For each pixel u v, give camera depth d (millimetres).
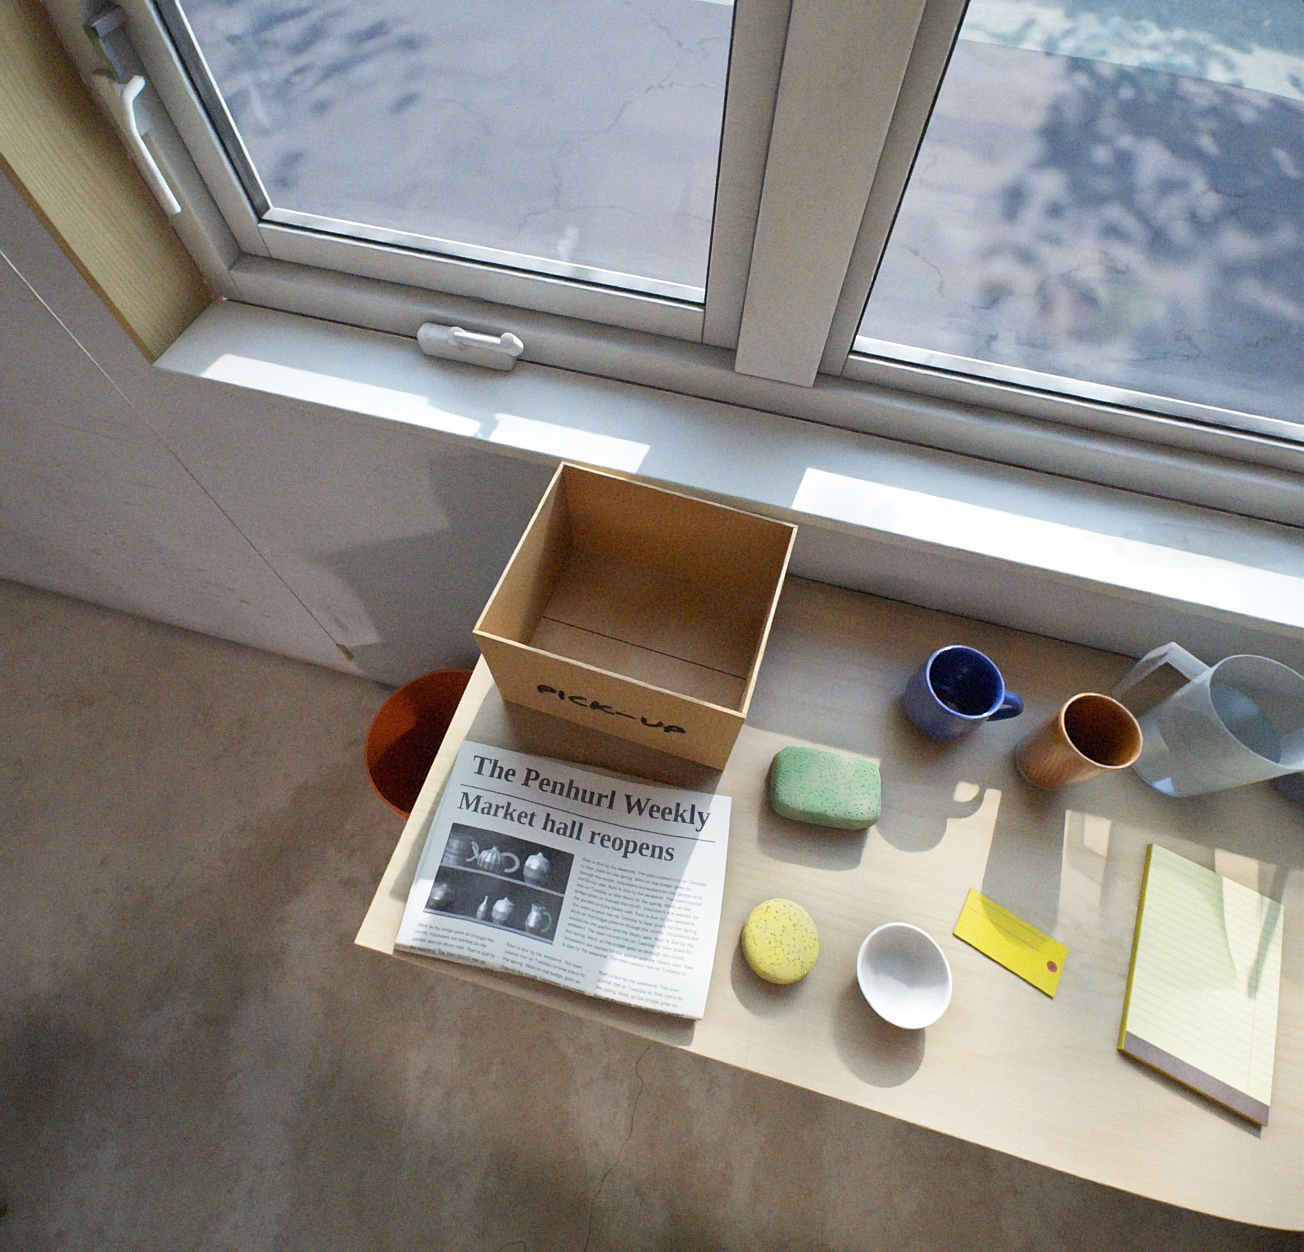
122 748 1626
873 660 784
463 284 783
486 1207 1225
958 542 697
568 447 749
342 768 1615
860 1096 578
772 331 690
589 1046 1350
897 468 745
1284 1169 557
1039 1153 562
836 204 569
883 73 484
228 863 1504
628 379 798
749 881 662
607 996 596
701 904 634
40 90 618
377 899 646
